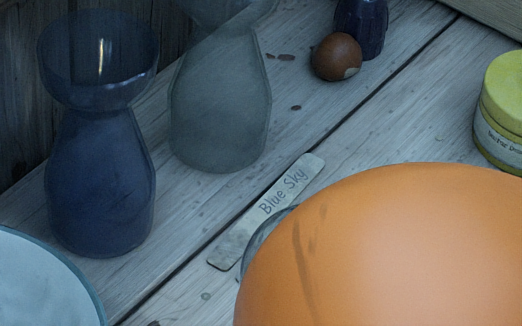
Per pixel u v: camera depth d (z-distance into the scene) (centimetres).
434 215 37.1
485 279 36.0
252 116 96.8
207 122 97.2
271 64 102.3
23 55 92.2
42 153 100.6
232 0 113.7
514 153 93.9
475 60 104.5
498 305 35.8
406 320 35.2
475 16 106.6
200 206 91.1
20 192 90.8
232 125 97.1
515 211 38.9
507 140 93.6
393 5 108.8
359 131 97.6
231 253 87.9
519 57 96.4
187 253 88.2
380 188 38.0
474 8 106.2
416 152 96.4
